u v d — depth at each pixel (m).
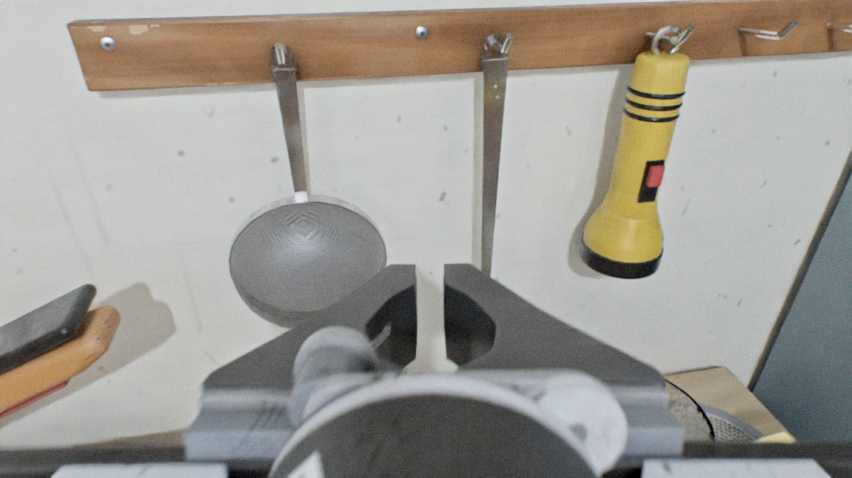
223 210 0.405
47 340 0.298
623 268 0.423
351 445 0.067
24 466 0.098
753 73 0.436
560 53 0.379
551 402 0.082
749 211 0.511
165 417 0.497
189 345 0.462
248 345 0.474
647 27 0.382
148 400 0.483
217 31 0.329
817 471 0.092
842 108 0.471
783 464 0.094
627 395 0.103
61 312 0.312
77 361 0.313
